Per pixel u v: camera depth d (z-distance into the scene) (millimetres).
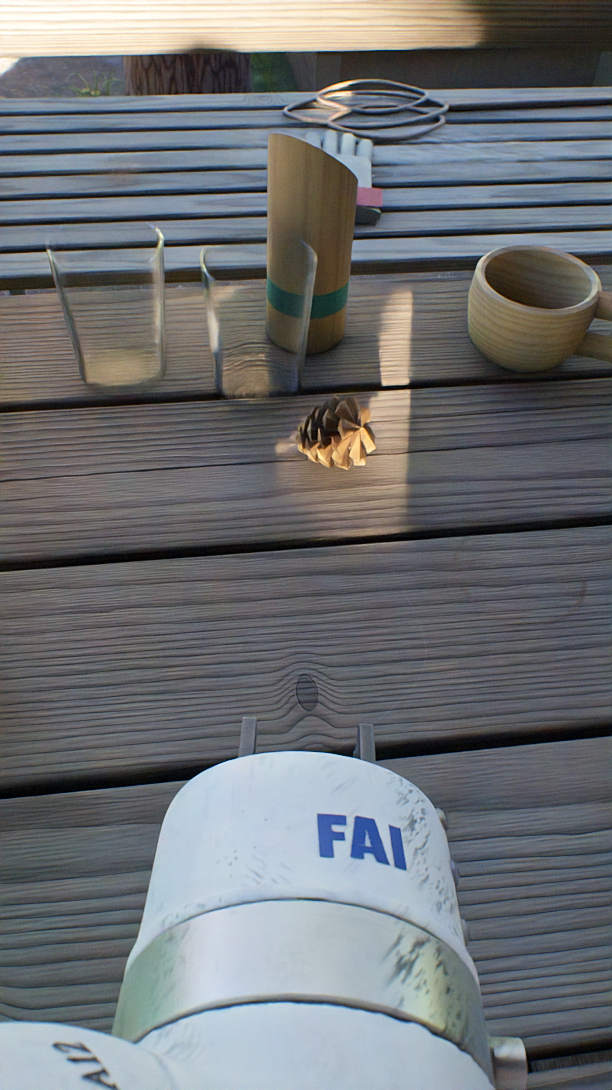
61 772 402
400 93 1391
